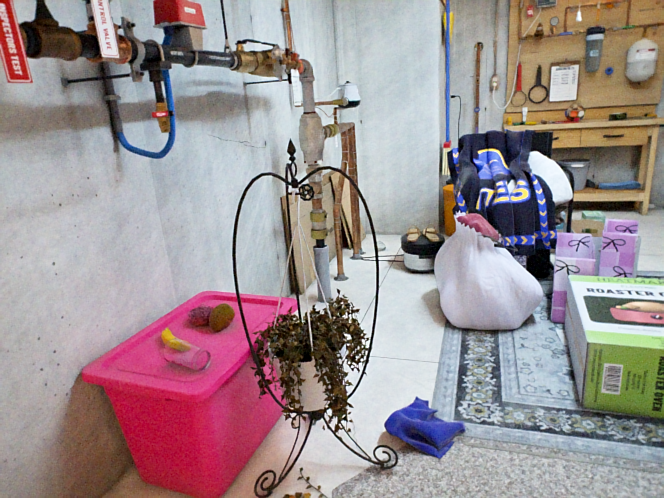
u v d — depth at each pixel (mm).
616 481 1338
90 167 1349
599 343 1559
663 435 1494
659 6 3603
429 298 2607
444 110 3968
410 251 2918
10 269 1126
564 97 3958
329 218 3346
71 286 1296
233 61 1602
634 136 3674
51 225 1231
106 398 1428
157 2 1292
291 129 2753
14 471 1149
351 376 1936
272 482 1379
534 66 3972
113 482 1464
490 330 2216
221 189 2029
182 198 1767
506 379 1839
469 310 2173
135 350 1440
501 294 2102
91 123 1348
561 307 2205
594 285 1992
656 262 2864
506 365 1931
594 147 4060
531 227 2422
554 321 2236
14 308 1138
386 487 1377
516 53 3981
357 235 3287
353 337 1391
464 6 4021
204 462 1307
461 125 4322
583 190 3963
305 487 1399
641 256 2977
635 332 1603
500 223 2437
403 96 3489
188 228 1807
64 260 1272
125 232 1488
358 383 1371
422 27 3308
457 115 4306
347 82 2758
